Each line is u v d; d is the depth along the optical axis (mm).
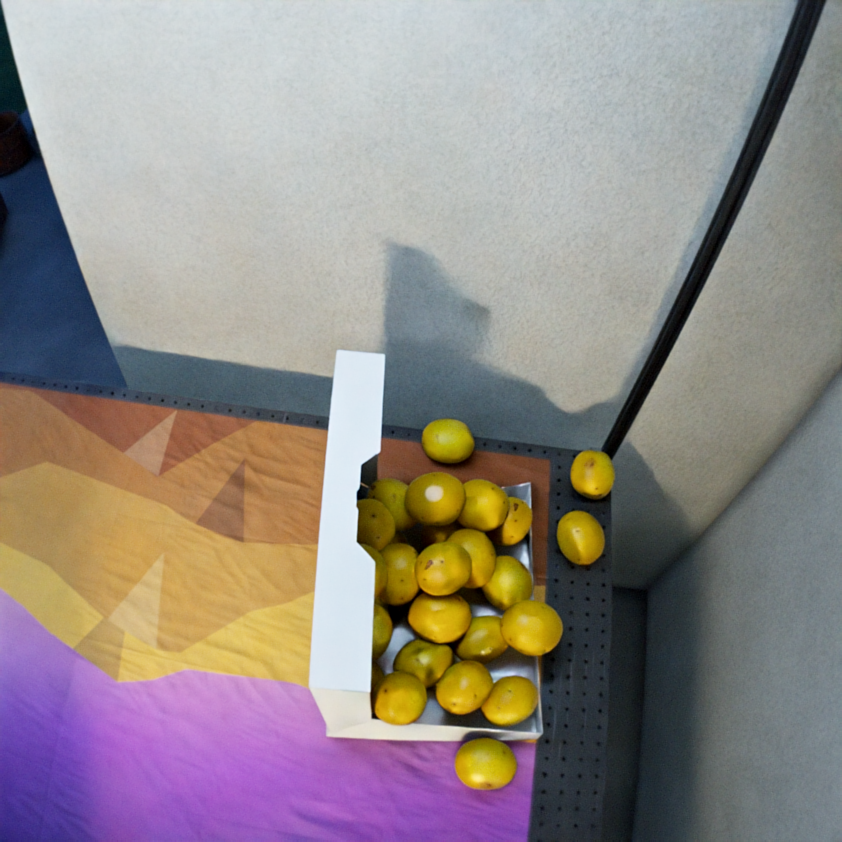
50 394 1171
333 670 621
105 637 944
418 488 955
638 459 1360
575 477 1104
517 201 903
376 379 809
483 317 1099
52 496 1061
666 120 757
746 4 605
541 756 901
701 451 1306
